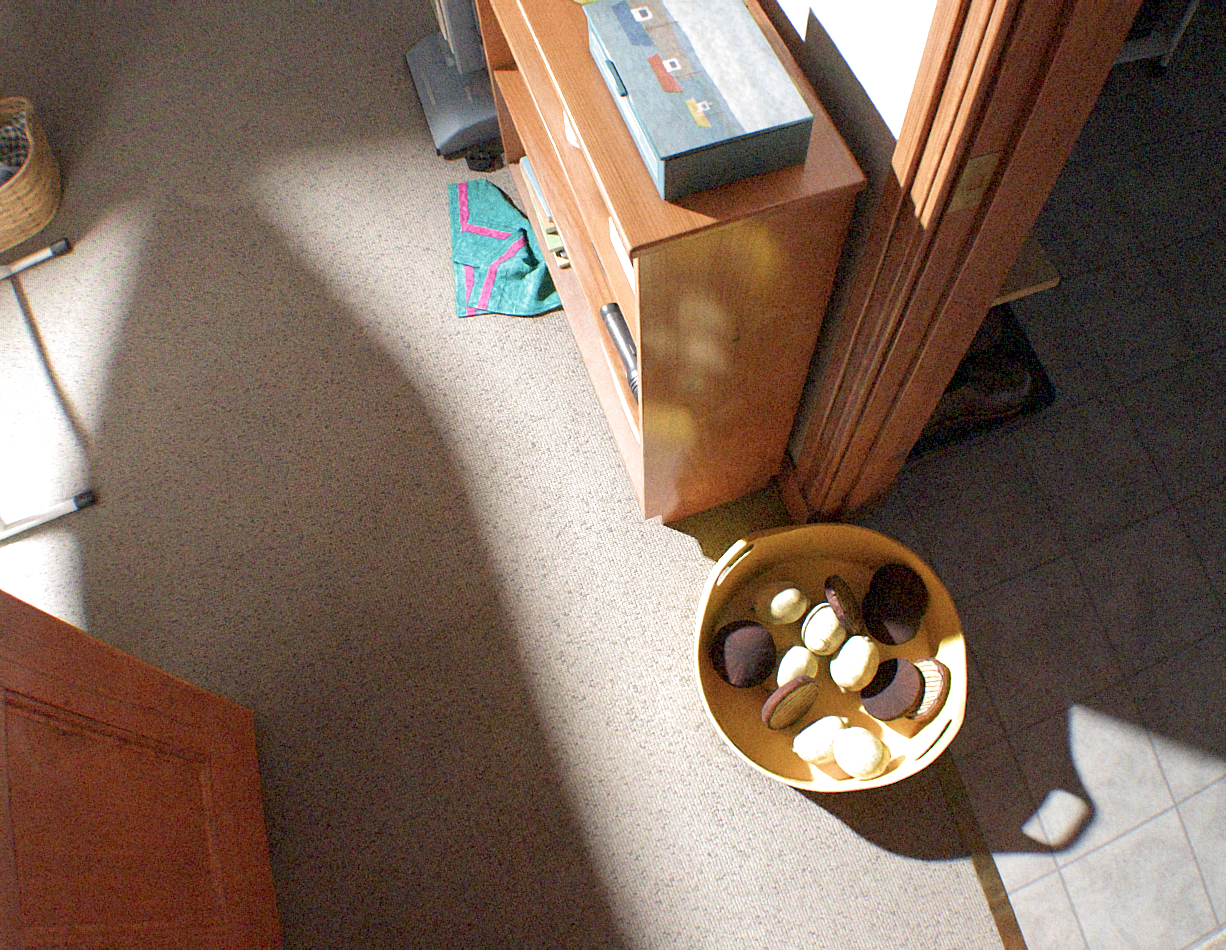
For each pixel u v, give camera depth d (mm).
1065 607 1744
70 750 1071
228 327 1993
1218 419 1863
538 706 1716
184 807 1356
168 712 1353
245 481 1874
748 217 989
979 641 1730
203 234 2078
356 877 1617
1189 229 2023
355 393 1930
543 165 1667
